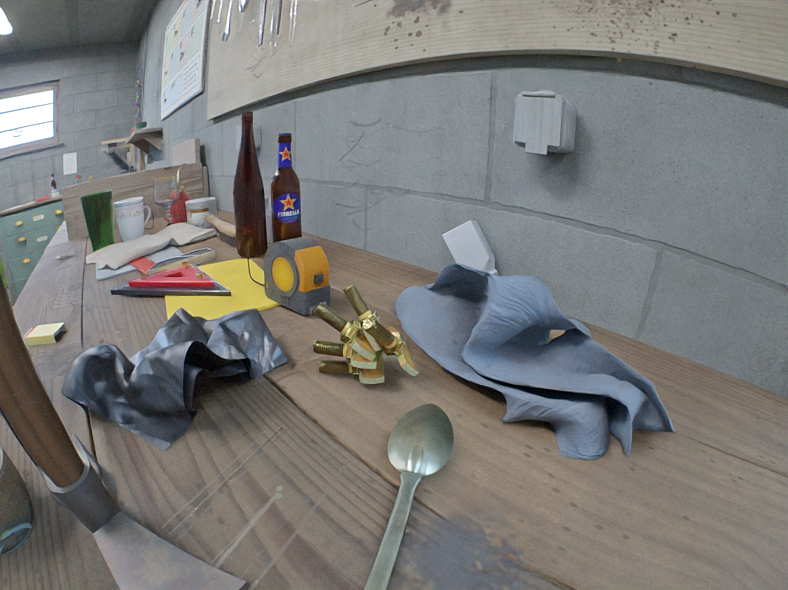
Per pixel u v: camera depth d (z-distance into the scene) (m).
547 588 0.123
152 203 1.070
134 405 0.211
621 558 0.129
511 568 0.139
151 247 0.622
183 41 1.189
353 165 0.645
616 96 0.309
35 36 1.358
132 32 2.092
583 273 0.408
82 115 2.222
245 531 0.155
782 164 0.188
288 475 0.199
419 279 0.536
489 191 0.472
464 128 0.467
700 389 0.262
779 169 0.192
